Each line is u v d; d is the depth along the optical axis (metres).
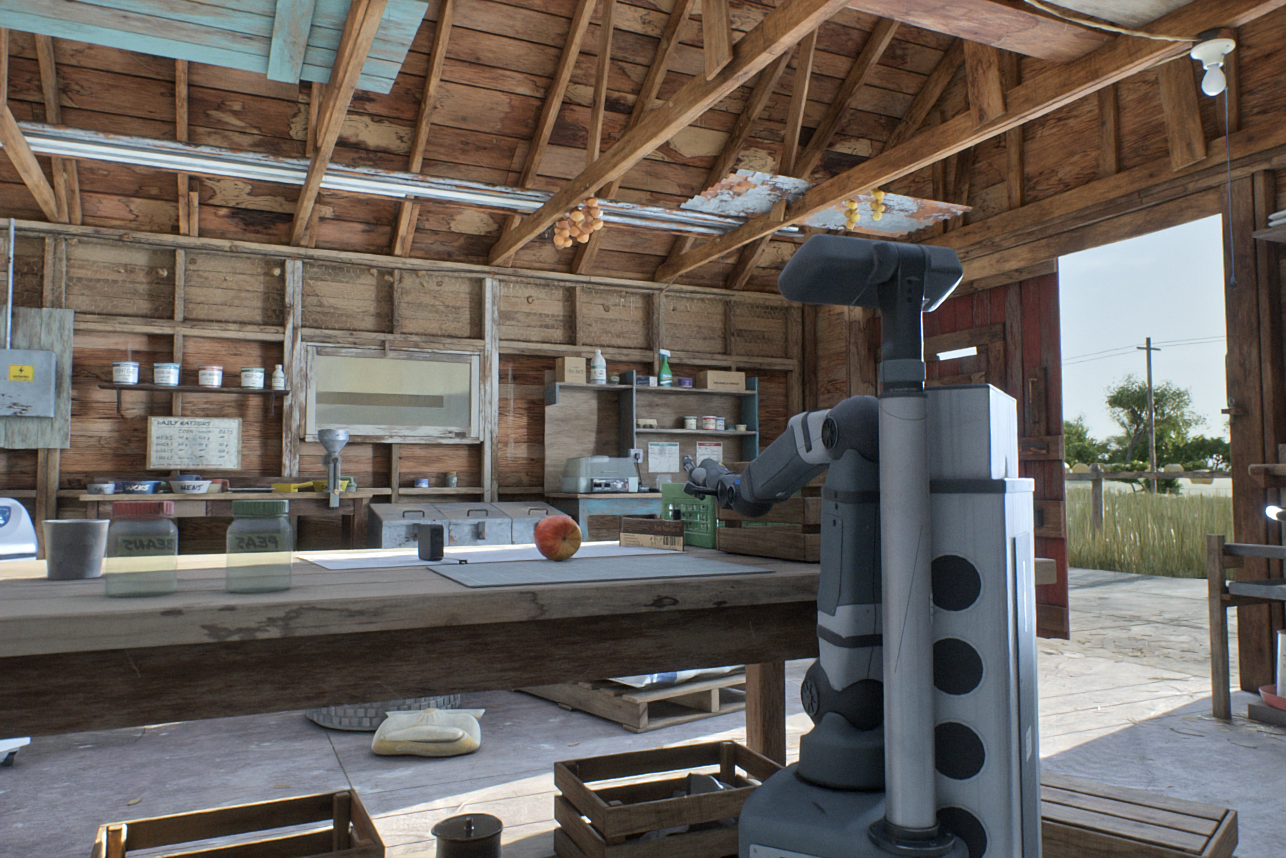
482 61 4.941
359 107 4.987
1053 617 5.049
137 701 1.032
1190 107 4.185
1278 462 3.899
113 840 1.386
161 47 3.236
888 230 5.665
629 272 6.523
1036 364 5.218
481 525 5.192
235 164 4.463
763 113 5.673
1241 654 4.000
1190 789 2.715
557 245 4.967
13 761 2.980
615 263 6.422
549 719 3.540
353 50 3.004
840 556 1.140
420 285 5.913
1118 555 10.011
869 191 4.922
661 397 6.487
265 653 1.090
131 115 4.713
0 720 0.978
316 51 3.272
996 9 2.981
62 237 5.010
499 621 1.139
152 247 5.212
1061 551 5.039
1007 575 0.994
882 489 1.001
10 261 4.854
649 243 6.346
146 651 1.038
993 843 0.982
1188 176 4.263
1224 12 2.843
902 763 0.968
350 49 3.002
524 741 3.241
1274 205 3.982
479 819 1.681
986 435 1.019
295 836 1.522
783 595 1.313
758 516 1.484
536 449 6.187
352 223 5.603
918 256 1.003
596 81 4.531
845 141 6.021
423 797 2.668
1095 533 12.116
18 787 2.768
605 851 1.467
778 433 7.014
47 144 4.160
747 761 1.789
